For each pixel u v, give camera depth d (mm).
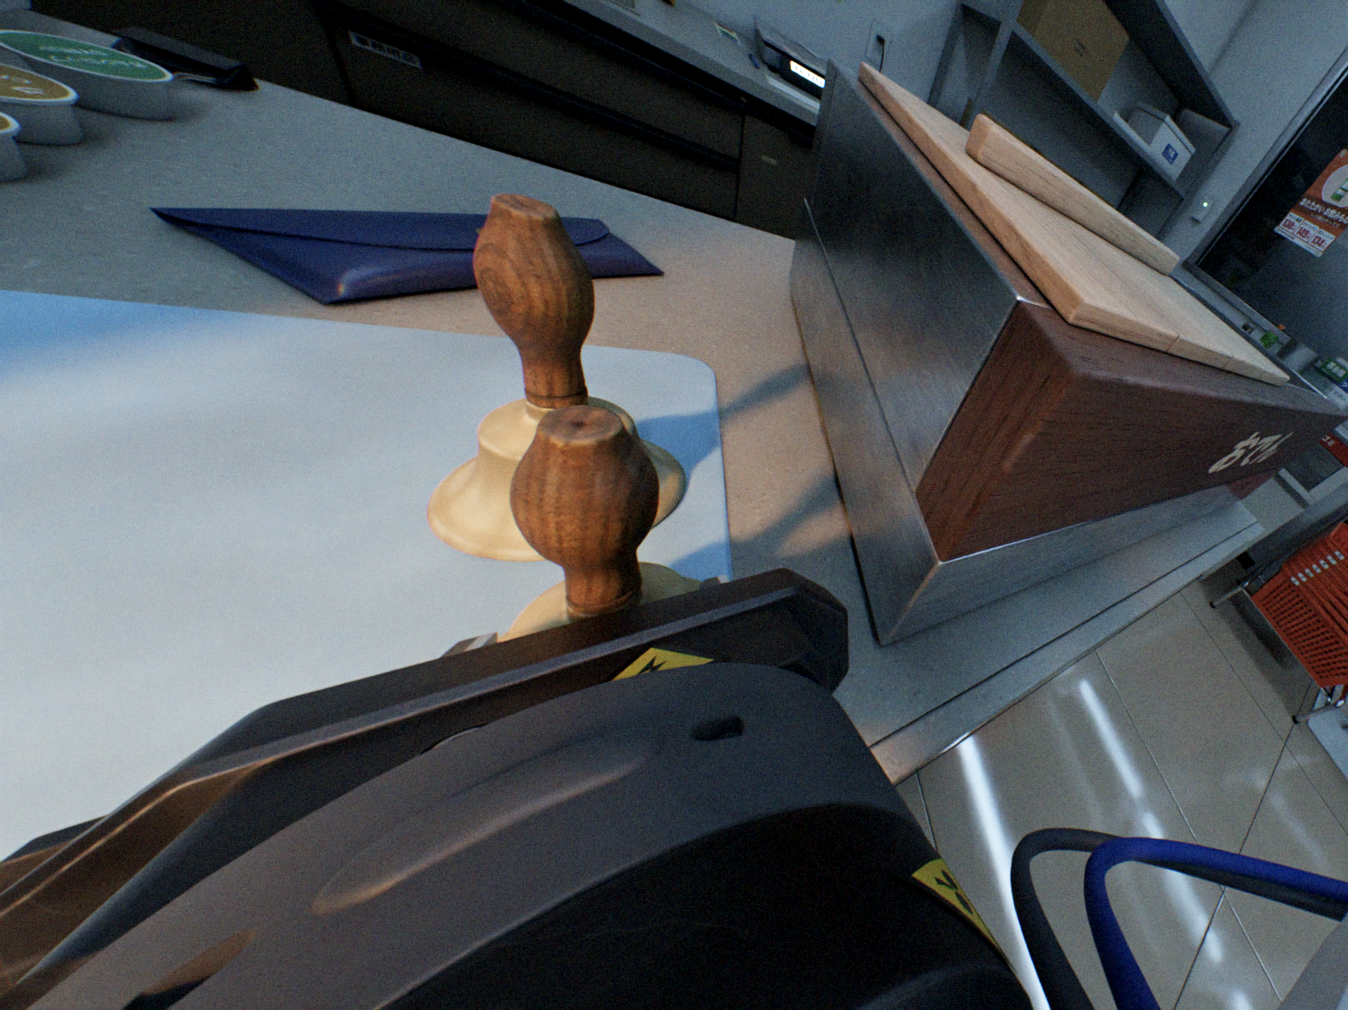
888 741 198
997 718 932
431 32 757
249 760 67
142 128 213
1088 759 976
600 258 296
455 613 154
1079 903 775
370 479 167
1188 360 207
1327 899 140
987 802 810
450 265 233
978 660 251
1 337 144
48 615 115
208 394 160
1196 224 2302
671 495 216
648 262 326
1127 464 196
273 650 129
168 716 114
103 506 131
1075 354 118
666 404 259
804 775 54
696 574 203
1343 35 1798
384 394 188
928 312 176
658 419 249
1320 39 1863
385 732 74
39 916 57
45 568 119
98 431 141
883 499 212
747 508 241
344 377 185
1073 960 715
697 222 418
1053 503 183
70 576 121
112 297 165
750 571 218
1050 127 2031
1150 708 1174
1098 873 91
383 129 293
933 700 222
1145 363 155
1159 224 2480
